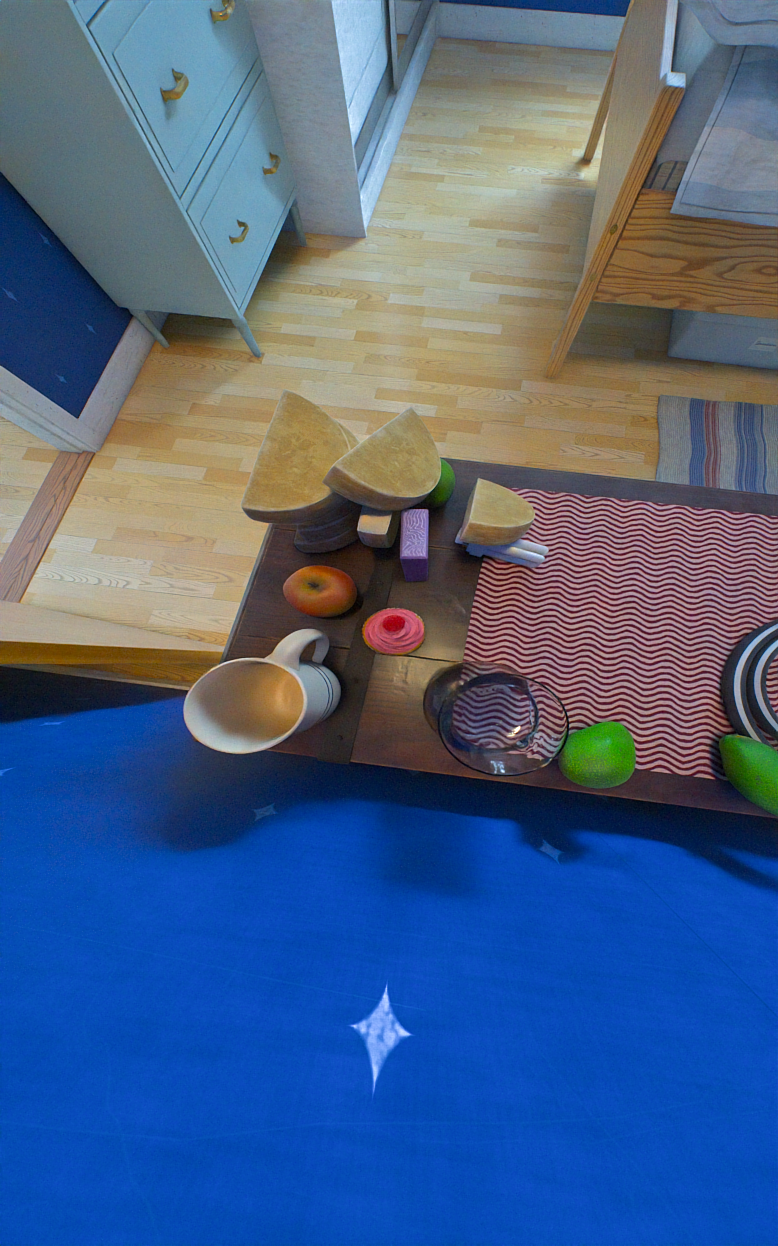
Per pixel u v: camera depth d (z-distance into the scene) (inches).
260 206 33.24
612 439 36.70
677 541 12.62
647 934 6.69
